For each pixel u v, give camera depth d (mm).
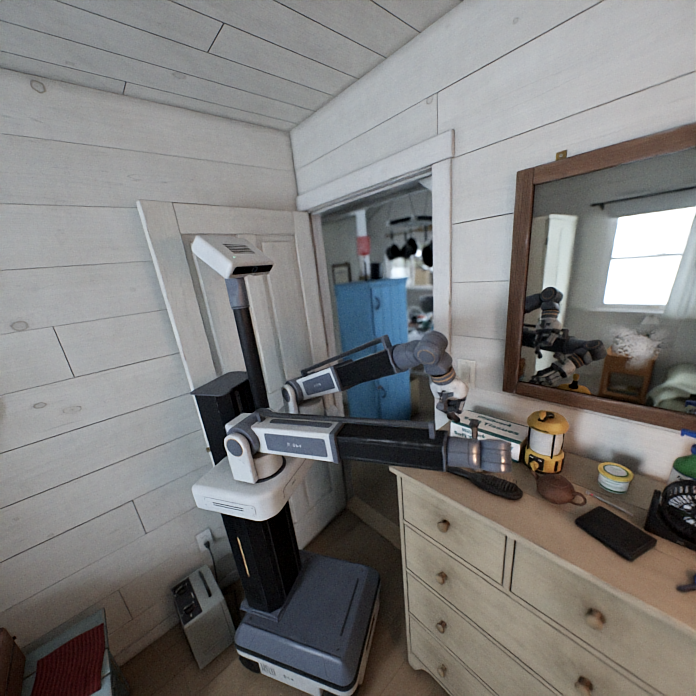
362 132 1208
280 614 1315
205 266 1232
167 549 1480
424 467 691
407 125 1064
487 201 946
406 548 1084
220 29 855
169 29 836
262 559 1226
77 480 1199
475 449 650
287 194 1576
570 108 749
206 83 1082
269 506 855
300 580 1457
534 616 757
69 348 1117
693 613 524
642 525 692
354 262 3078
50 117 989
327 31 904
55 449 1139
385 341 808
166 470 1413
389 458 720
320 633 1237
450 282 1105
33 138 973
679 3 593
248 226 1346
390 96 1080
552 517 737
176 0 753
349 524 2064
